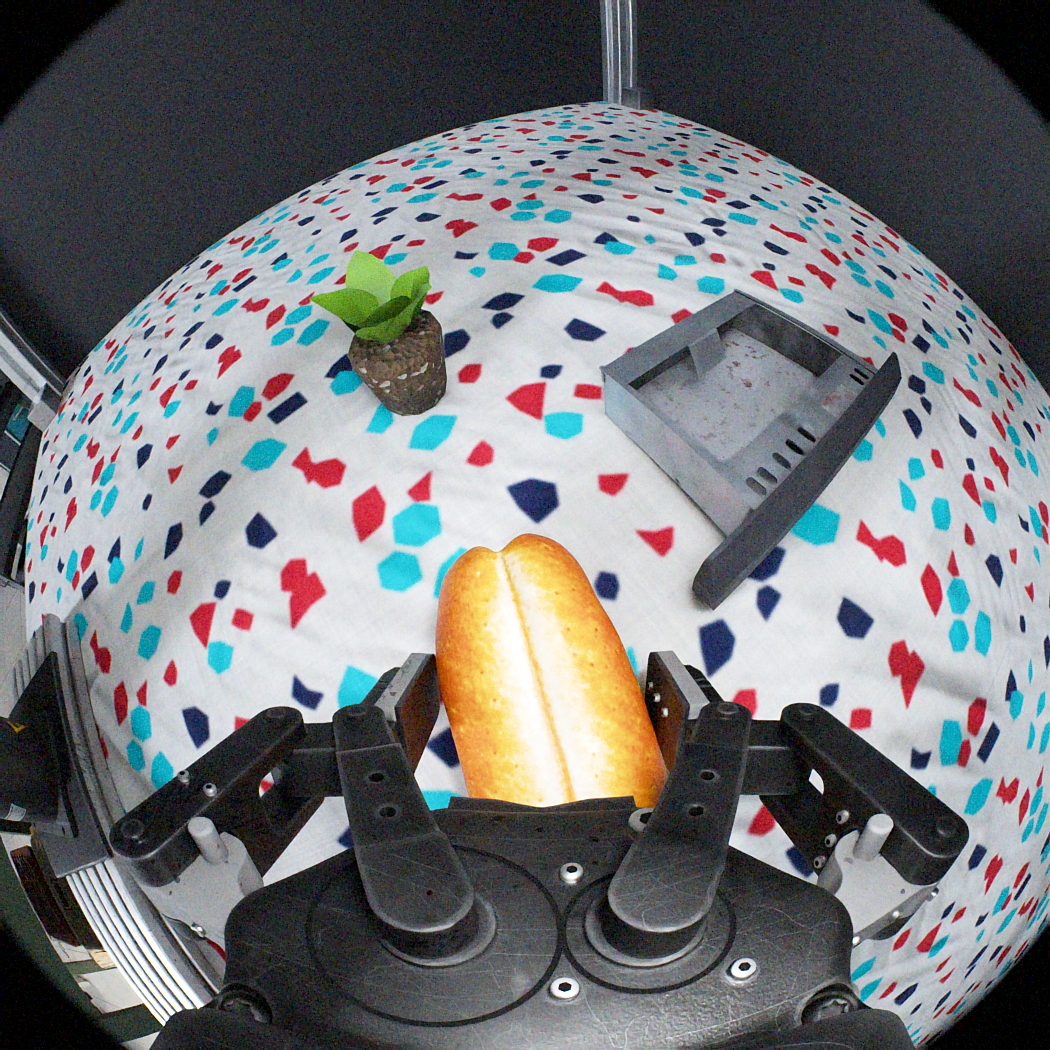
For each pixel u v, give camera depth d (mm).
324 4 166
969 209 174
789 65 221
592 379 213
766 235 268
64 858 83
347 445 210
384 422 214
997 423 185
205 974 85
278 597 181
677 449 163
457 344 231
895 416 193
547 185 311
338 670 167
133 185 224
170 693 164
